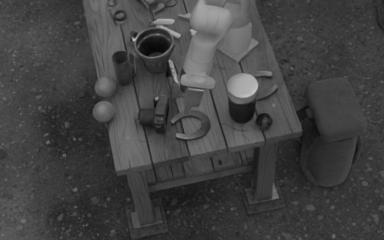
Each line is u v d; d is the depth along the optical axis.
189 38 2.693
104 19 2.820
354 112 2.769
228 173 3.034
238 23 2.462
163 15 2.775
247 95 2.307
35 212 3.323
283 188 3.157
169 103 2.557
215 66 2.604
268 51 2.596
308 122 2.956
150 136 2.500
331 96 2.823
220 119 2.484
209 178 3.048
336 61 3.451
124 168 2.452
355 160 3.037
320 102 2.822
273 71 2.547
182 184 3.059
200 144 2.447
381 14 3.525
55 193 3.356
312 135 2.868
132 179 2.816
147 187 2.889
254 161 2.934
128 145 2.497
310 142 2.873
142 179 2.827
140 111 2.487
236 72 2.574
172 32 2.691
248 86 2.324
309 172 3.051
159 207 3.209
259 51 2.603
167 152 2.454
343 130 2.739
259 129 2.435
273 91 2.484
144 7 2.814
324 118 2.782
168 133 2.493
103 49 2.742
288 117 2.438
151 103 2.572
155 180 3.019
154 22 2.712
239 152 3.023
